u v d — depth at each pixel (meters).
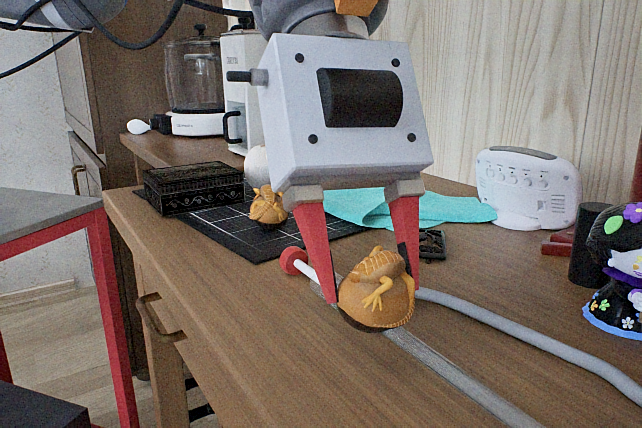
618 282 0.351
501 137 0.708
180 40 1.200
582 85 0.594
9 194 1.014
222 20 1.472
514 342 0.348
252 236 0.552
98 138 1.379
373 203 0.606
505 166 0.568
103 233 0.981
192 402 1.578
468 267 0.471
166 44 1.210
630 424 0.270
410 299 0.296
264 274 0.464
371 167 0.307
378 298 0.279
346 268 0.474
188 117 1.227
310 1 0.318
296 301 0.412
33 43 2.031
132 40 1.359
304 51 0.307
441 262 0.483
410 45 0.835
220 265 0.485
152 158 1.058
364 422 0.275
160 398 0.848
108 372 1.736
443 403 0.289
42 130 2.127
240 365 0.327
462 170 0.783
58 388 1.656
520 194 0.566
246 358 0.335
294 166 0.285
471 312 0.377
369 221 0.587
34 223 0.835
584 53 0.586
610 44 0.559
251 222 0.599
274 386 0.306
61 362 1.799
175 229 0.590
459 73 0.754
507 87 0.685
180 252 0.520
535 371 0.316
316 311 0.395
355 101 0.293
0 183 2.096
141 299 0.612
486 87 0.715
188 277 0.460
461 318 0.381
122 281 1.518
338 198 0.673
